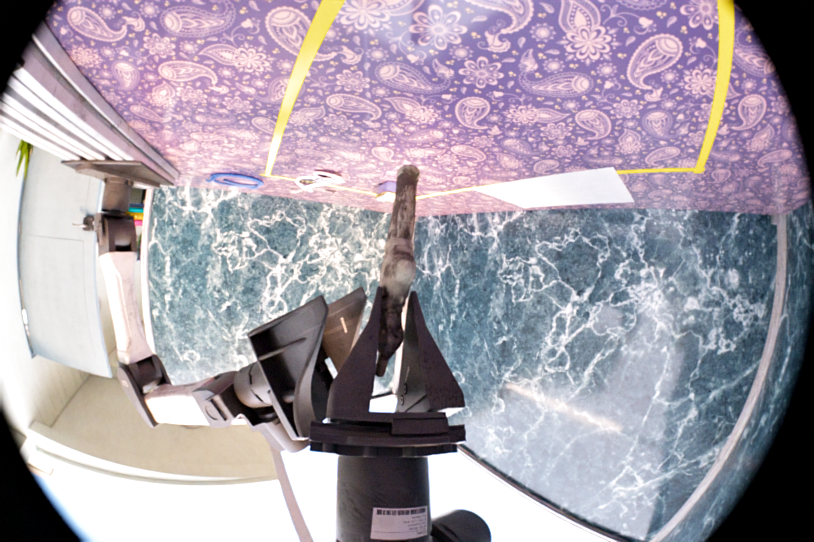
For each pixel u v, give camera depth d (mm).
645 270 350
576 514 305
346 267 938
